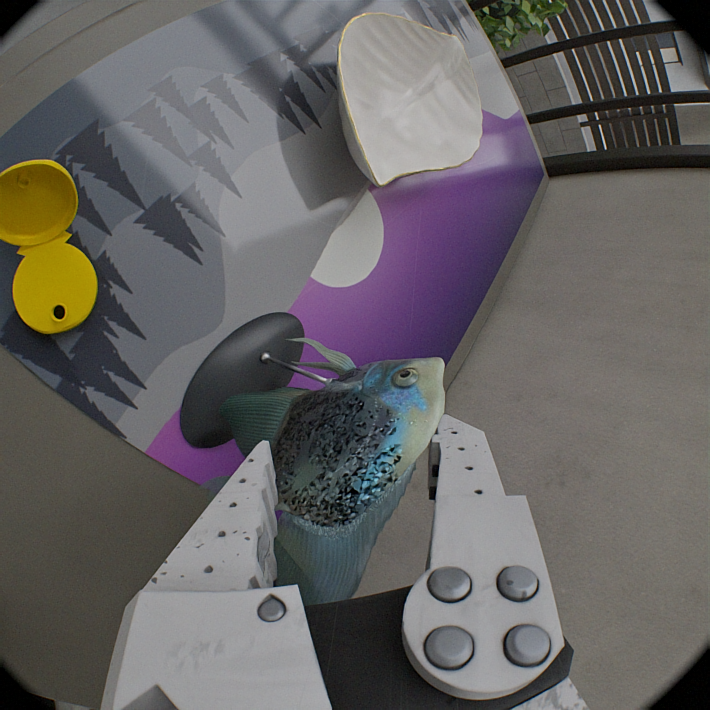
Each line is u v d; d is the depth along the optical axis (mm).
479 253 311
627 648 104
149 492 158
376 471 88
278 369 193
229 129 153
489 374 314
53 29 81
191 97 135
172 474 165
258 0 137
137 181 131
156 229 142
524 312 334
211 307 167
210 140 148
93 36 92
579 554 167
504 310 354
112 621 141
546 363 280
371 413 99
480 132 228
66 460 128
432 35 184
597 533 168
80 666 121
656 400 191
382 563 250
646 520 149
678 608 98
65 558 125
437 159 210
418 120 218
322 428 109
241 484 79
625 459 185
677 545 124
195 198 151
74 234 117
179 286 154
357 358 233
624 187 342
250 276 177
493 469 76
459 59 209
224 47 136
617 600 130
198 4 119
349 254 215
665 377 194
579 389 244
